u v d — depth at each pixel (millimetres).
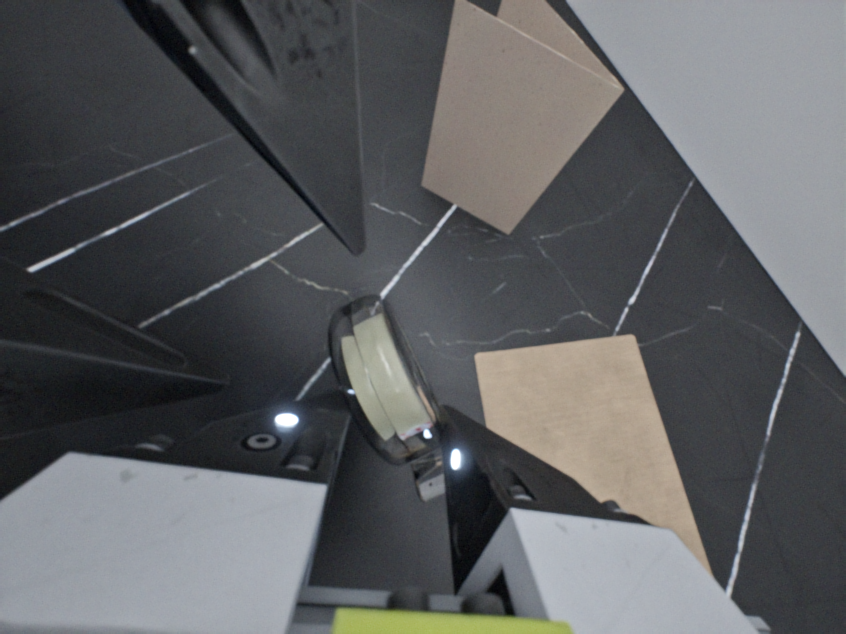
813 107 251
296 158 56
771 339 294
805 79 249
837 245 268
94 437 188
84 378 53
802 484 256
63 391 52
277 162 57
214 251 232
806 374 289
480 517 68
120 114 252
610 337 265
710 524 234
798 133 263
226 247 235
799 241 288
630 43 350
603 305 275
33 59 254
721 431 258
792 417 273
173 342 210
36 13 266
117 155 242
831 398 286
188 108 264
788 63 254
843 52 229
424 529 203
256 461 54
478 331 248
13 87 244
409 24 338
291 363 219
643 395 254
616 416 245
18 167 227
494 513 61
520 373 243
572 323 264
